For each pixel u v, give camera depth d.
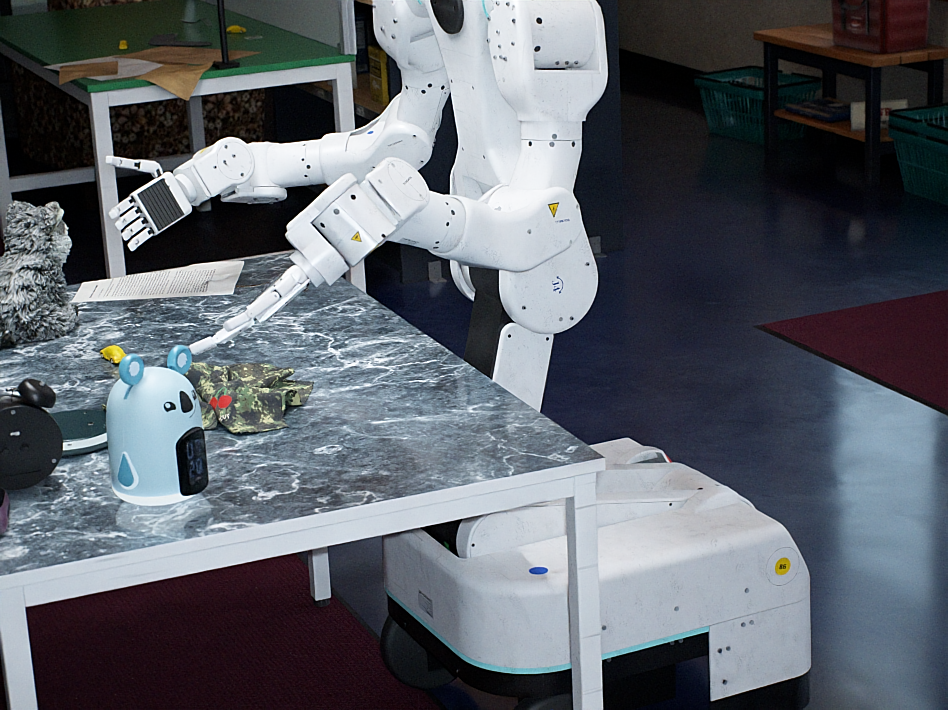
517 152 3.086
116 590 4.069
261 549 2.516
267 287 2.559
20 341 3.286
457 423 2.818
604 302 5.884
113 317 3.415
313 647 3.773
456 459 2.682
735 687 3.280
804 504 4.338
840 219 6.676
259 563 4.164
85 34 6.249
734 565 3.220
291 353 3.169
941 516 4.238
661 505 3.329
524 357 3.192
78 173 6.940
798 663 3.326
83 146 7.265
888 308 5.663
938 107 7.021
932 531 4.165
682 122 8.348
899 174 7.255
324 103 7.191
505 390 2.945
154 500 2.542
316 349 3.183
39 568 2.401
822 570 4.006
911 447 4.633
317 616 3.903
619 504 3.292
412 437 2.772
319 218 2.576
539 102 2.818
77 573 2.421
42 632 3.896
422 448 2.729
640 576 3.145
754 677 3.292
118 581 2.454
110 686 3.661
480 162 3.111
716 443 4.721
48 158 7.559
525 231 2.781
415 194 2.637
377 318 3.331
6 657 2.425
